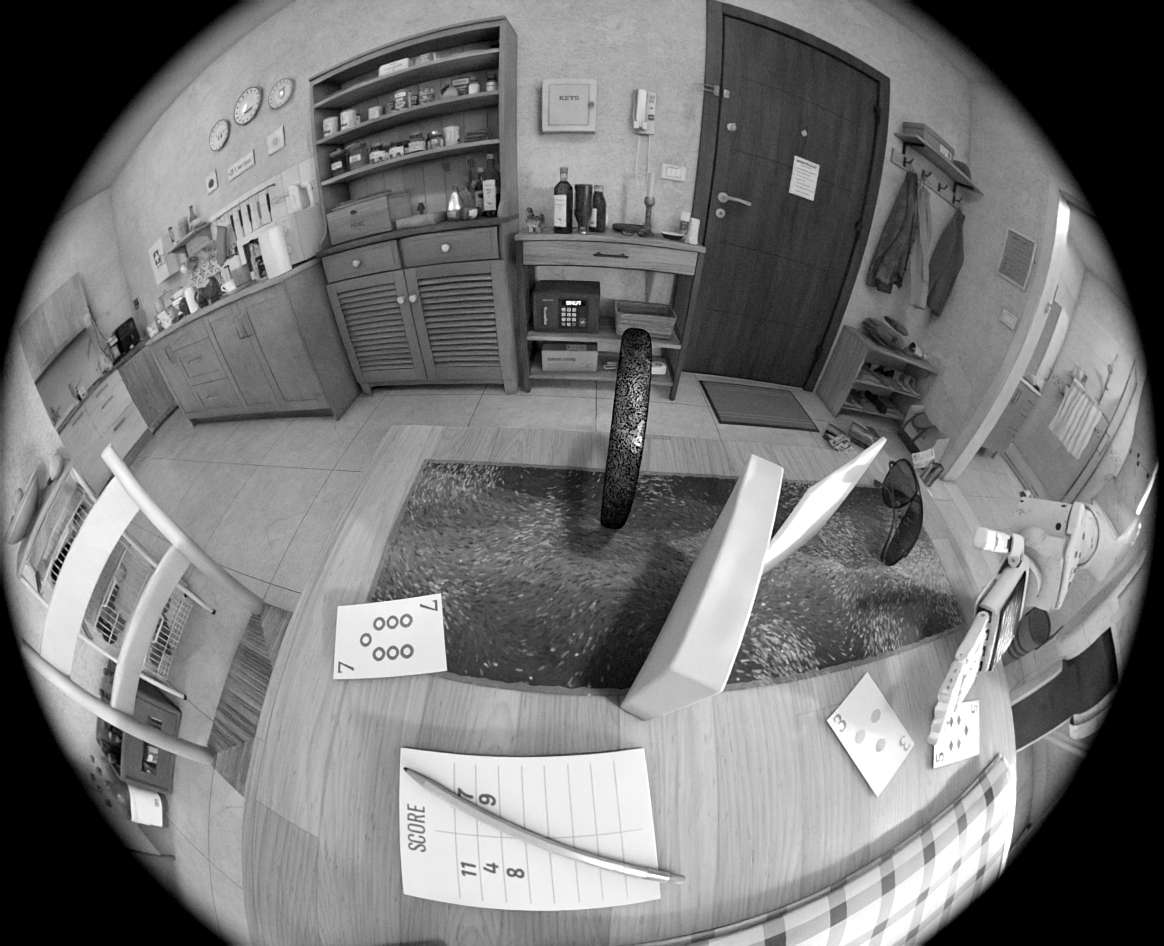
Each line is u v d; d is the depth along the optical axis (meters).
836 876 0.072
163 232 0.857
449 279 1.296
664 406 1.710
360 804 0.123
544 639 0.215
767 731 0.165
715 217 1.297
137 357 1.248
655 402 1.732
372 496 0.297
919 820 0.075
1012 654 0.505
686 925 0.074
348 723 0.160
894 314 1.433
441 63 0.630
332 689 0.174
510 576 0.247
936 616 0.198
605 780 0.148
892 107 0.509
